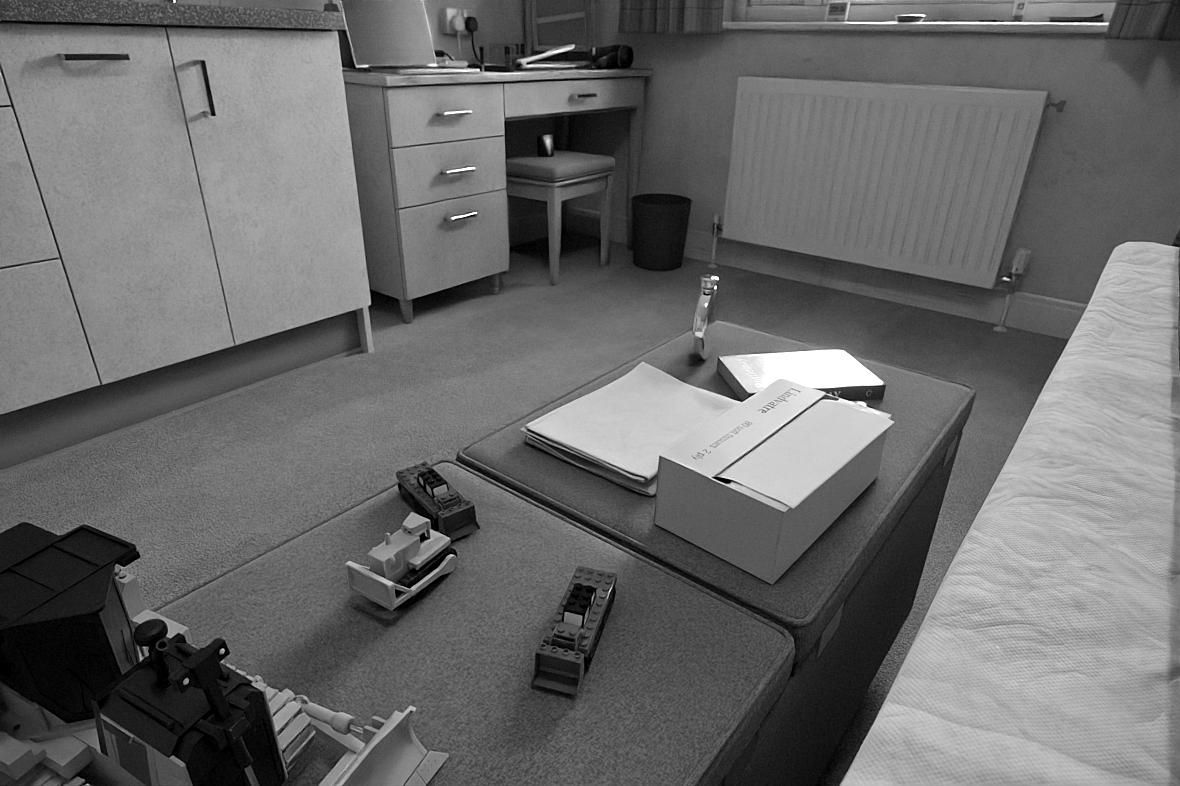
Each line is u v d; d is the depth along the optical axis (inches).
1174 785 8.68
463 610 21.26
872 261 99.96
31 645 13.76
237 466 61.13
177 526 53.57
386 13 87.03
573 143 131.03
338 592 21.93
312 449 63.86
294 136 68.20
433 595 21.88
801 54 100.80
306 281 73.62
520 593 21.95
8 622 13.37
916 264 96.43
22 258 54.38
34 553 15.14
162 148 59.67
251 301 69.61
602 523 25.54
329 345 80.55
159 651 13.18
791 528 22.26
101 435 64.46
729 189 109.92
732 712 18.41
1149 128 80.13
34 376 57.22
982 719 9.61
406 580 21.12
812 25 97.50
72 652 14.08
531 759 16.90
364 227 89.51
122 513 54.88
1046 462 15.85
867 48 95.28
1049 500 14.56
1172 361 21.53
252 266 68.67
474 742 17.29
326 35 67.79
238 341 69.75
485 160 92.33
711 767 17.25
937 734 9.49
